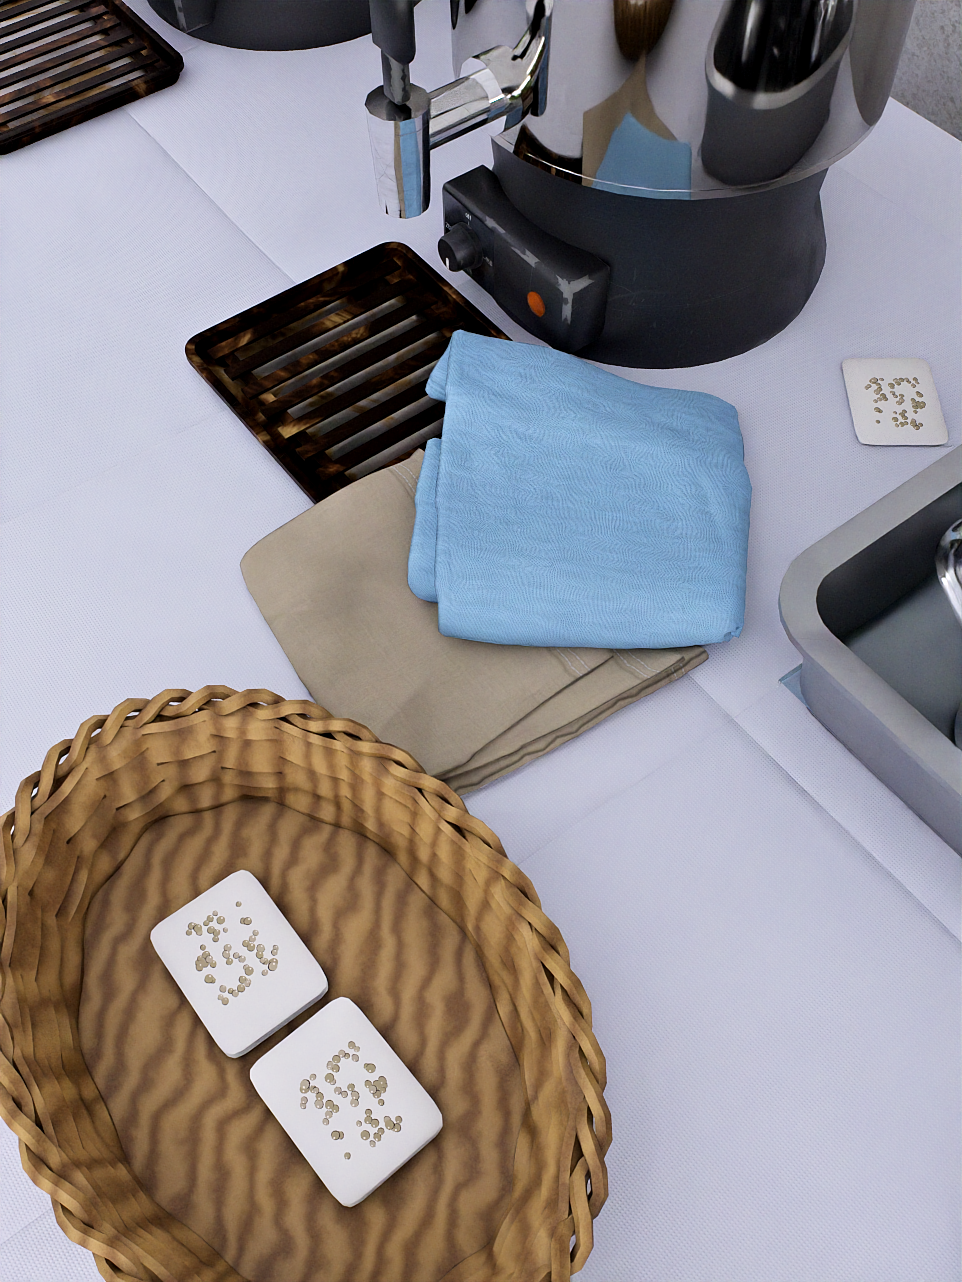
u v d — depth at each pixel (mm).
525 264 620
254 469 621
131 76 797
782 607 493
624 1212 434
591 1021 425
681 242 598
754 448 625
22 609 576
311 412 626
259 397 635
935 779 455
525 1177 430
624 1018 471
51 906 471
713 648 560
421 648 552
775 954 483
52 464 624
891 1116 450
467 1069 456
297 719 490
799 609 492
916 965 480
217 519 604
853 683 474
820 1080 457
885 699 470
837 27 504
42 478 619
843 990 475
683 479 587
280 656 561
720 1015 471
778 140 539
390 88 520
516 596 538
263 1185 435
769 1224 431
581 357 661
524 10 515
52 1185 393
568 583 542
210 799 512
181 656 561
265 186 742
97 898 493
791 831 511
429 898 491
